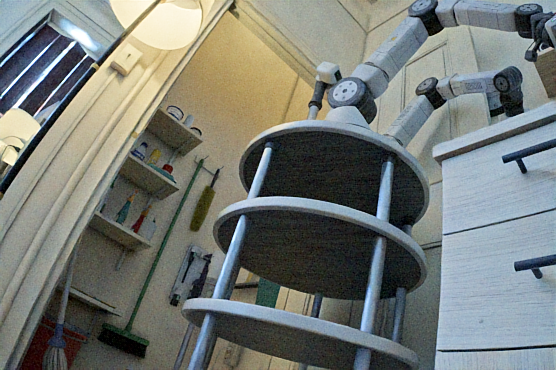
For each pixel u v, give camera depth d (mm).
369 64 1005
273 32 1954
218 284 690
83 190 1014
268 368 1338
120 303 1743
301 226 758
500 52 1532
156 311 1866
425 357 862
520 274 373
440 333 409
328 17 2439
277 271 1038
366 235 720
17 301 789
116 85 1198
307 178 1003
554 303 323
